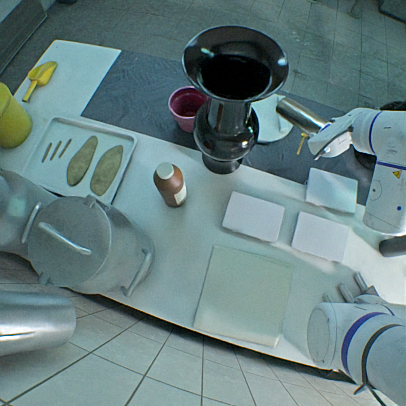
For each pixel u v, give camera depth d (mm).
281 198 891
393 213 450
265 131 944
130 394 367
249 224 841
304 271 819
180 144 946
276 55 515
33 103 1003
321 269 821
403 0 2172
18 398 244
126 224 602
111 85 1026
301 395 584
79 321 615
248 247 840
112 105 996
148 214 868
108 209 601
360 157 919
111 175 897
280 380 675
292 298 793
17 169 912
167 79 1036
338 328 496
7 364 298
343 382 795
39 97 1012
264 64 532
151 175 910
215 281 805
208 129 682
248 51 545
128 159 900
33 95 1016
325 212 878
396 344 349
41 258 479
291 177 914
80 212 508
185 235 849
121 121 974
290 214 875
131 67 1056
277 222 844
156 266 819
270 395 541
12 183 609
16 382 271
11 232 591
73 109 992
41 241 489
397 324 413
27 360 334
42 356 368
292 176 915
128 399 350
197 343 826
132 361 503
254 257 827
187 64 499
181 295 793
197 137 715
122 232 579
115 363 462
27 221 624
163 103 999
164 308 781
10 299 301
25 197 622
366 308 519
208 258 829
